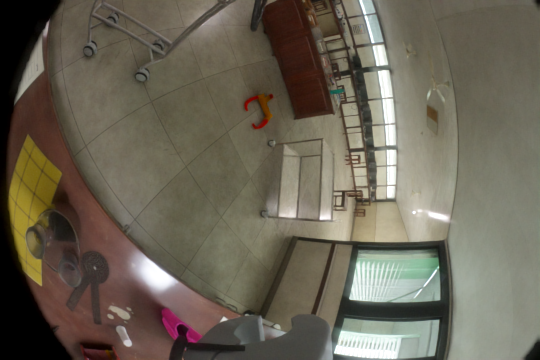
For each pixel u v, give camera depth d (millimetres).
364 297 3464
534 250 339
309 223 3591
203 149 1466
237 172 1862
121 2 416
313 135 4004
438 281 1903
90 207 199
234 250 1726
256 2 534
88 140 555
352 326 5008
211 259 1440
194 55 1276
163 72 1028
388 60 5195
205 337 63
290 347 62
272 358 51
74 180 164
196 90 1358
